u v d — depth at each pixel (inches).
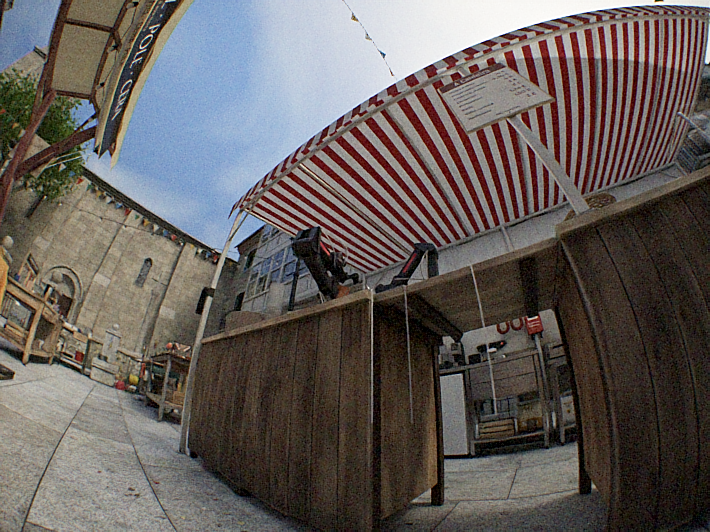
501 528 18.48
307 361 34.11
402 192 93.26
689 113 32.24
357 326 31.76
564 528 12.90
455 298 32.72
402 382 34.49
